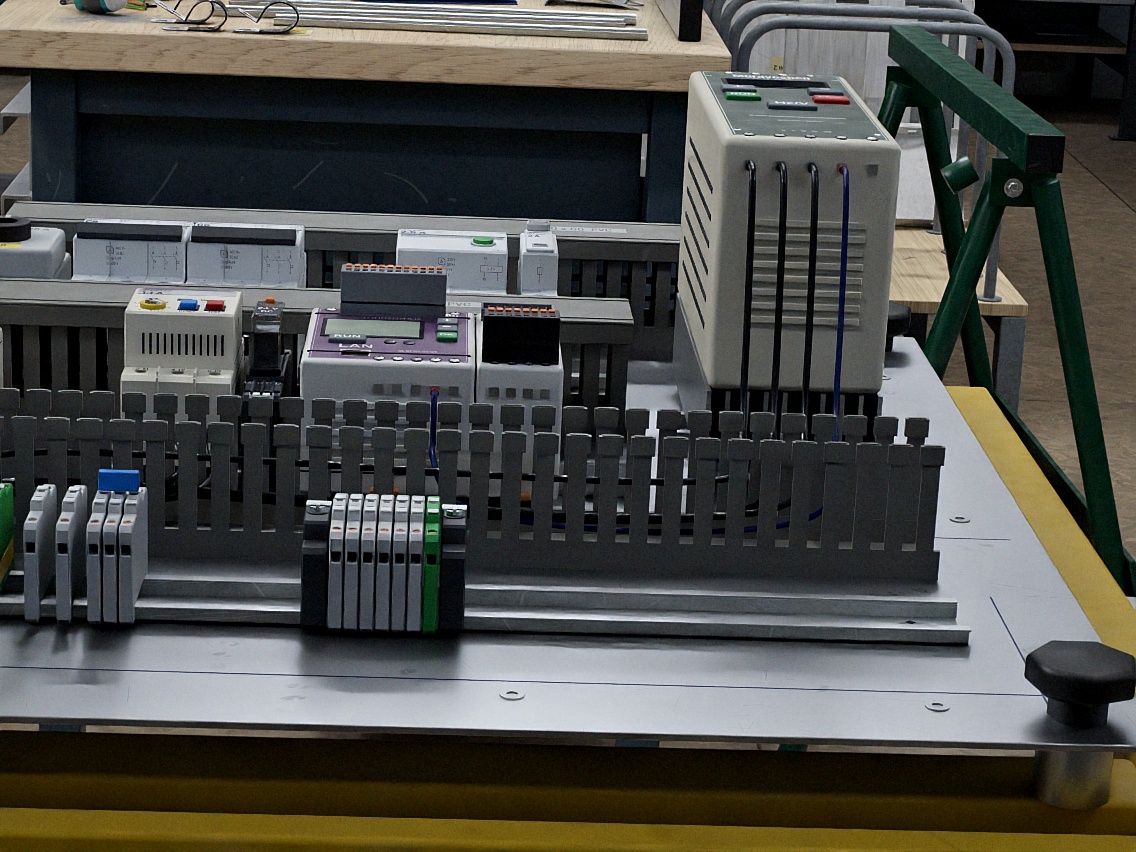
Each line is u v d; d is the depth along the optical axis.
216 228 1.291
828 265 1.142
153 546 1.065
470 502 1.064
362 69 2.680
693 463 1.103
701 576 1.072
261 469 1.057
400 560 0.987
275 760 0.956
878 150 1.130
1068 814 0.954
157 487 1.058
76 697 0.926
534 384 1.116
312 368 1.110
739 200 1.134
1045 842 0.930
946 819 0.953
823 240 1.139
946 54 3.159
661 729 0.922
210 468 1.131
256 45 2.669
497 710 0.931
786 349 1.153
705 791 0.948
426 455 1.123
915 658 0.996
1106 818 0.955
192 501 1.060
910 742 0.922
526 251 1.300
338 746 0.970
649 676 0.968
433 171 2.790
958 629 1.006
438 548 0.982
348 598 0.986
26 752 0.953
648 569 1.075
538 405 1.094
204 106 2.723
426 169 2.789
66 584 0.981
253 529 1.064
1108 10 7.817
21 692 0.928
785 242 1.117
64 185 2.733
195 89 2.718
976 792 0.956
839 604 1.033
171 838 0.907
